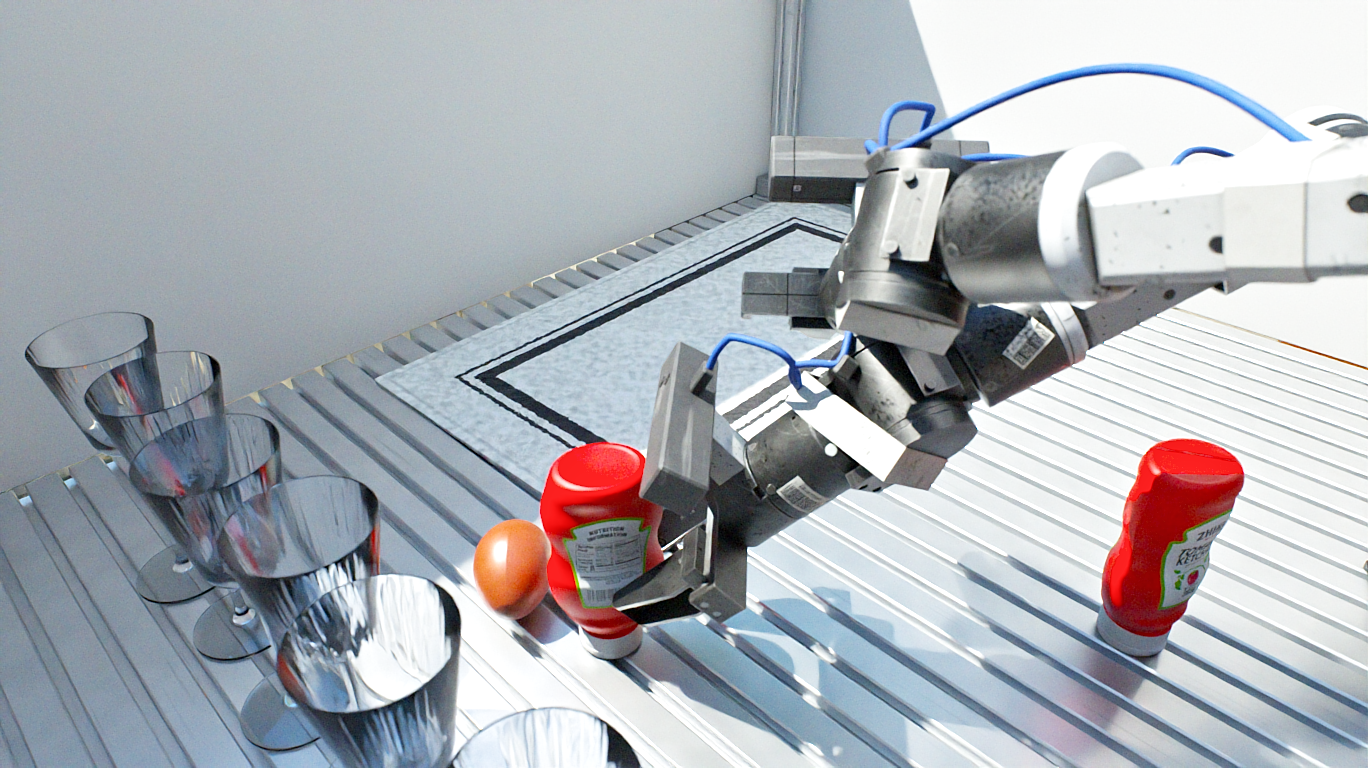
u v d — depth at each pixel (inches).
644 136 45.63
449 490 30.52
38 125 27.46
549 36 39.32
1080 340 18.03
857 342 19.44
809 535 28.47
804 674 23.90
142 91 29.08
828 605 26.04
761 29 48.79
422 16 34.85
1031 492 30.16
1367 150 9.76
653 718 22.79
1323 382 35.73
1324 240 10.02
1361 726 22.41
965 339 18.43
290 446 32.72
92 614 26.55
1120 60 38.75
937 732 22.65
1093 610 26.14
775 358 37.36
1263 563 27.61
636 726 22.59
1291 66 34.52
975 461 31.62
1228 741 22.08
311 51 32.38
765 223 49.55
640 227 47.93
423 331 39.89
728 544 20.92
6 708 23.78
